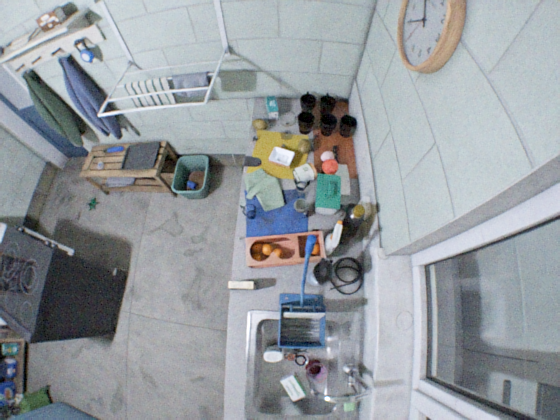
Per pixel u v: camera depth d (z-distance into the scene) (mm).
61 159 2298
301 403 909
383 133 889
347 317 972
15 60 834
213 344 1693
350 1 824
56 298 1053
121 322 1714
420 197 608
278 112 1329
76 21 693
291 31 1008
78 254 1519
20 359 1308
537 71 203
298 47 1099
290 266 1065
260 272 1054
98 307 1463
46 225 2048
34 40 659
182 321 1756
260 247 1044
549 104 195
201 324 1754
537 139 226
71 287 1192
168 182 2097
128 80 1246
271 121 1382
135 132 1773
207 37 1031
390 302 775
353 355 904
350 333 937
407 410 610
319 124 1374
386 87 828
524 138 252
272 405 881
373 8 841
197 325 1749
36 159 1976
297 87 1372
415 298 761
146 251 1979
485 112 336
